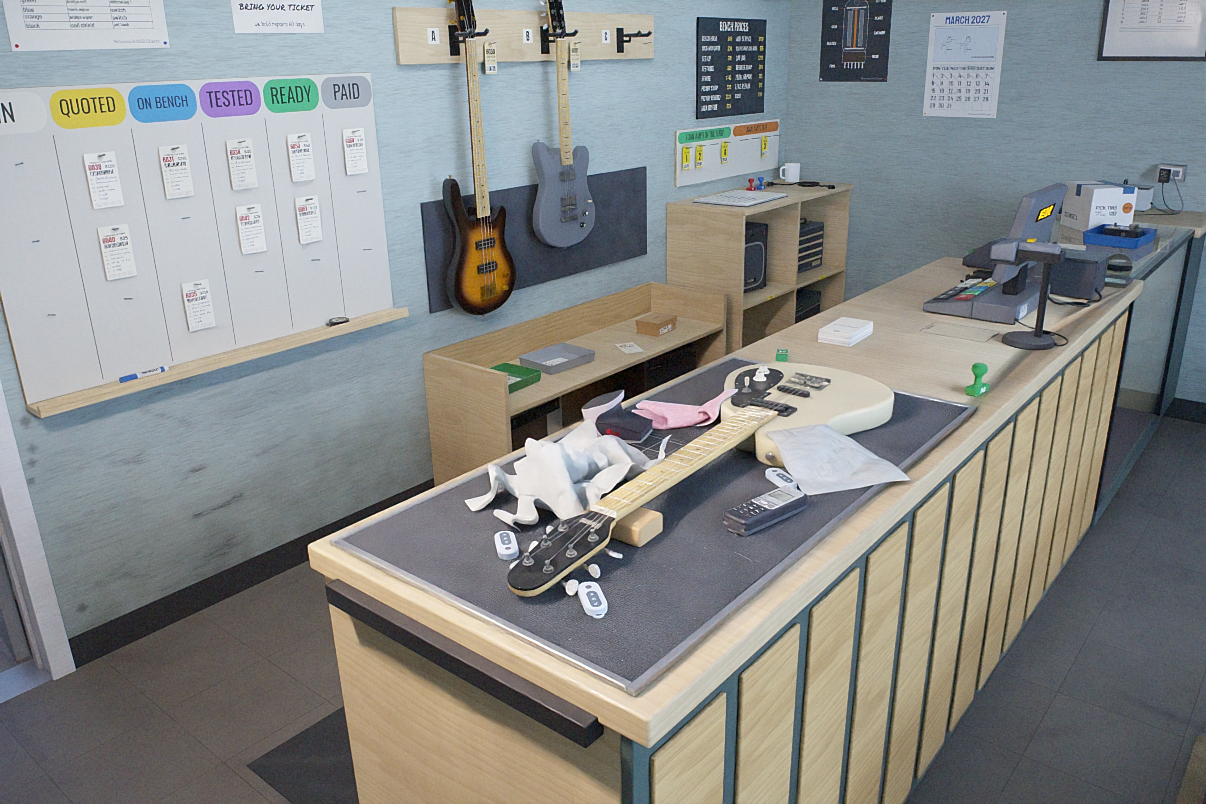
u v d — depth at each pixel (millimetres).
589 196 3769
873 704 1616
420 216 3268
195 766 2246
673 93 4249
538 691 1064
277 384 2959
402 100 3107
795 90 4993
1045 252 2088
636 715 980
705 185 4601
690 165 4444
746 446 1594
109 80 2379
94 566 2610
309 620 2843
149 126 2466
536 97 3585
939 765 2202
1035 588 2525
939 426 1691
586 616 1139
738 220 4153
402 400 3376
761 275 4566
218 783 2191
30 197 2276
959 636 2015
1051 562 2629
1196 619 2733
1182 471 3704
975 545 1941
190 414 2748
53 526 2499
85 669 2618
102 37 2341
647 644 1082
